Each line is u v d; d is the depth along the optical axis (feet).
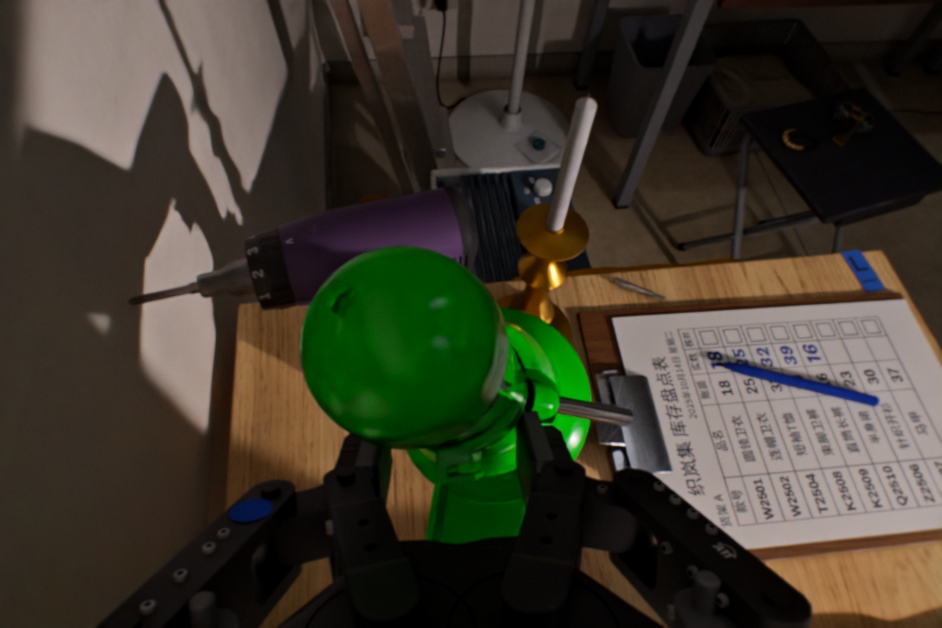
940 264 5.493
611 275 1.972
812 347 1.855
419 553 0.439
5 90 0.899
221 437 1.767
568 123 6.057
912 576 1.547
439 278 0.425
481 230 3.205
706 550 0.436
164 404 1.379
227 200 2.061
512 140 5.769
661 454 1.629
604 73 6.575
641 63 6.067
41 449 0.909
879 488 1.640
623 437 1.644
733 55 6.232
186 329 1.561
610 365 1.788
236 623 0.403
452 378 0.409
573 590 0.402
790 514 1.588
